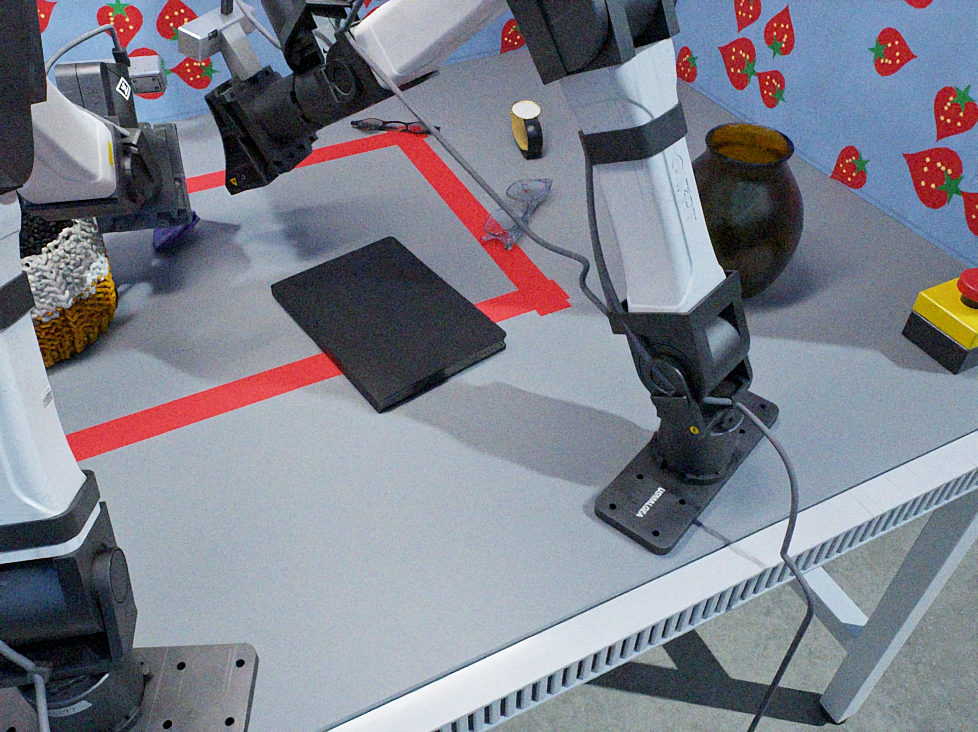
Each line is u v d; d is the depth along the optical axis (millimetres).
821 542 652
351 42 665
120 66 689
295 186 1039
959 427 736
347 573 629
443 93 1230
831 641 1441
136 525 662
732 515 667
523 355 807
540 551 643
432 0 602
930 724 1335
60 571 456
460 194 1023
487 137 1130
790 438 727
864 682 1220
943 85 871
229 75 1165
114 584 487
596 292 879
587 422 742
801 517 669
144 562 637
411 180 1048
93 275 784
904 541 1592
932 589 1059
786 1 1028
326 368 795
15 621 462
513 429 736
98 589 479
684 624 633
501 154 1096
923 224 946
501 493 684
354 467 705
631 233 588
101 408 757
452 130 1145
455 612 604
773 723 1337
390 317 824
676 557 638
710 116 1173
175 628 596
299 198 1018
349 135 1136
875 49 933
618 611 608
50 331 762
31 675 474
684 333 587
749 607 1490
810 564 675
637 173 556
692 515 654
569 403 759
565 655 583
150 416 749
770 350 811
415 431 735
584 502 677
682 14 1211
